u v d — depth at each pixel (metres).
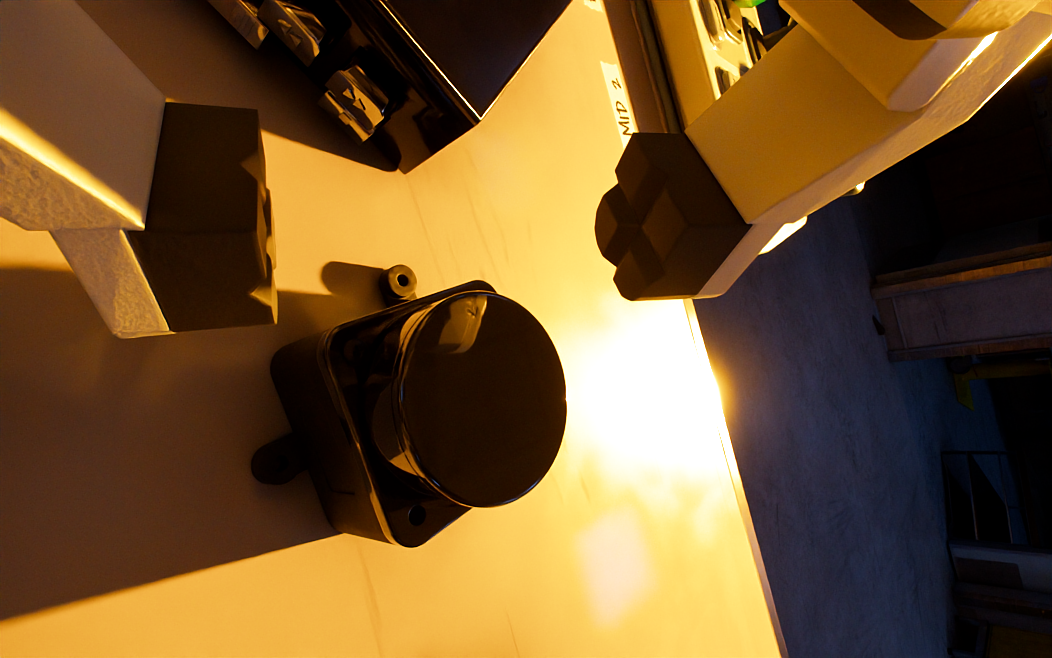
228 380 0.095
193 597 0.086
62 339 0.081
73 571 0.077
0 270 0.078
